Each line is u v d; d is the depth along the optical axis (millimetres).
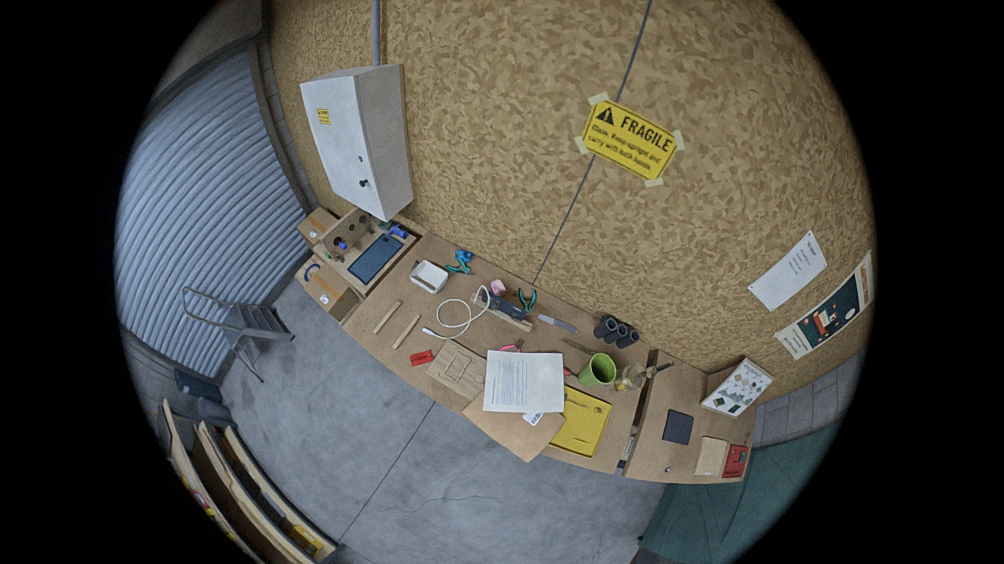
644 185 454
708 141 291
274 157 1047
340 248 907
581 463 553
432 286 892
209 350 761
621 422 644
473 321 834
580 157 495
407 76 509
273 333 1167
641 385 596
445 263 967
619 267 669
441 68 459
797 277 253
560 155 517
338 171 738
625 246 604
